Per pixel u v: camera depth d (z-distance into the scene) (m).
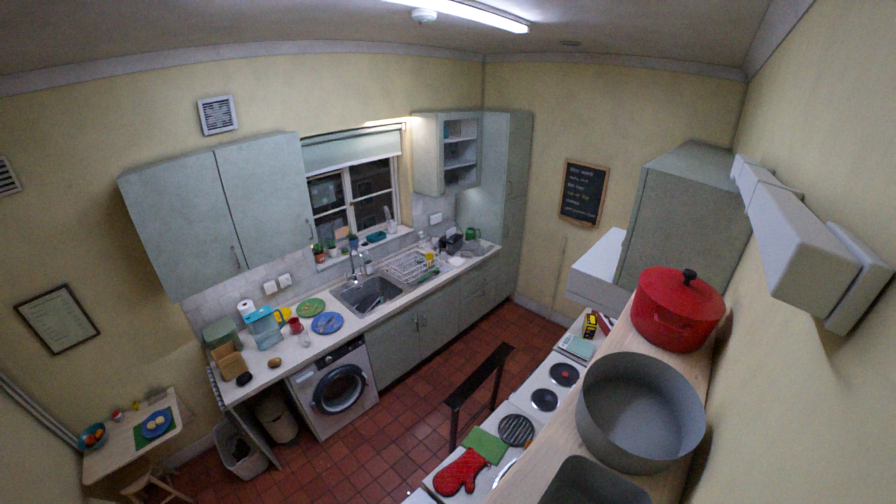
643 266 0.824
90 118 0.942
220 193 1.351
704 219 0.652
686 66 1.603
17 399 0.901
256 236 1.585
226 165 1.321
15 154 0.753
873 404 0.106
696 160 0.942
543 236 3.122
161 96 1.148
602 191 2.483
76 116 0.893
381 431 2.320
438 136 2.297
